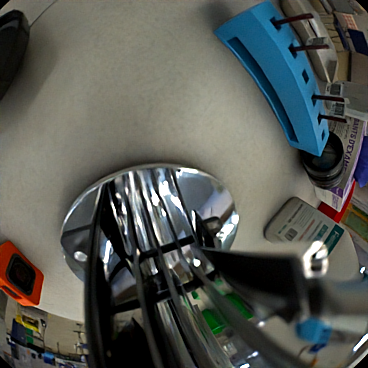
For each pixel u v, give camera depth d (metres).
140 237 0.110
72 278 0.126
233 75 0.102
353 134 0.147
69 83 0.067
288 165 0.175
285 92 0.093
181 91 0.096
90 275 0.059
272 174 0.167
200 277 0.075
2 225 0.073
